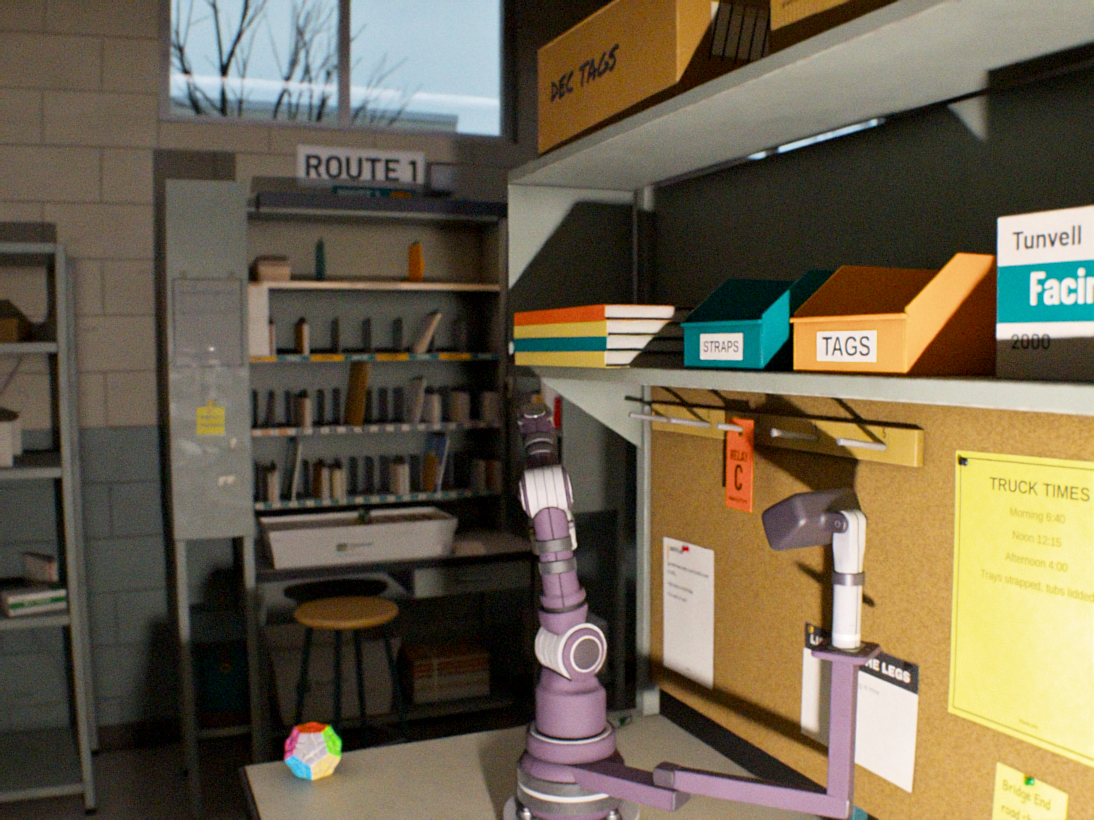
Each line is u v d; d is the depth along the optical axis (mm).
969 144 1020
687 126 1173
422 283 3767
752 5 1154
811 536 1065
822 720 1271
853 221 1195
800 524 1037
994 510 1003
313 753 1429
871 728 1184
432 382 4044
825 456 1253
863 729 1197
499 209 3628
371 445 3964
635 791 1140
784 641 1344
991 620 1009
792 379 933
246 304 3018
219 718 3108
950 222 1051
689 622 1570
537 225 1607
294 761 1431
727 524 1464
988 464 1009
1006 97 971
